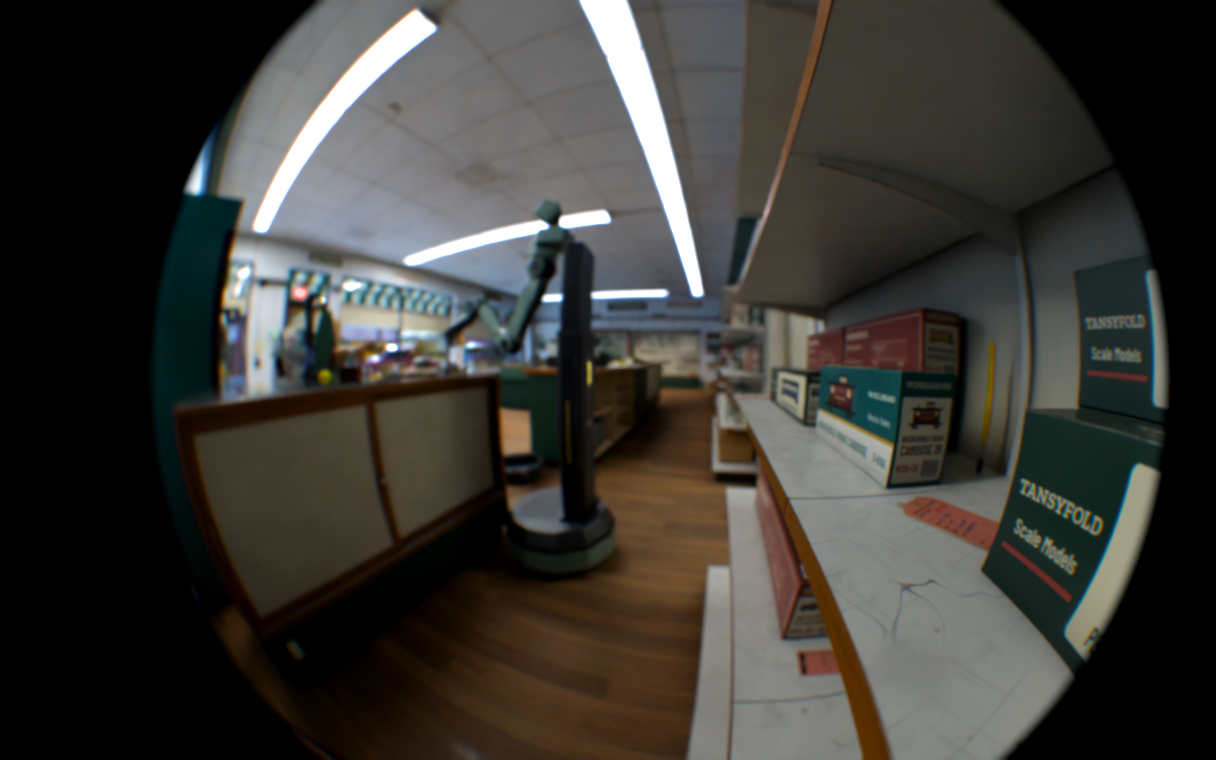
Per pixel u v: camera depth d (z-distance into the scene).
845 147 0.203
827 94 0.144
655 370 5.932
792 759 0.163
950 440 0.357
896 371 0.256
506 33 0.946
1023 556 0.066
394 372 0.879
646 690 0.655
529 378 2.641
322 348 1.561
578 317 1.270
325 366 1.605
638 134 2.336
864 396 0.327
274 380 1.710
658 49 1.290
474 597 0.971
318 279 3.734
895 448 0.252
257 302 1.881
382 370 1.038
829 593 0.132
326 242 2.991
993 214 0.184
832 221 0.367
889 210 0.294
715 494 2.245
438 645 0.653
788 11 0.208
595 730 0.482
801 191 0.305
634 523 1.799
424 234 3.991
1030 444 0.083
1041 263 0.145
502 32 0.926
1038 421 0.079
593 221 4.253
